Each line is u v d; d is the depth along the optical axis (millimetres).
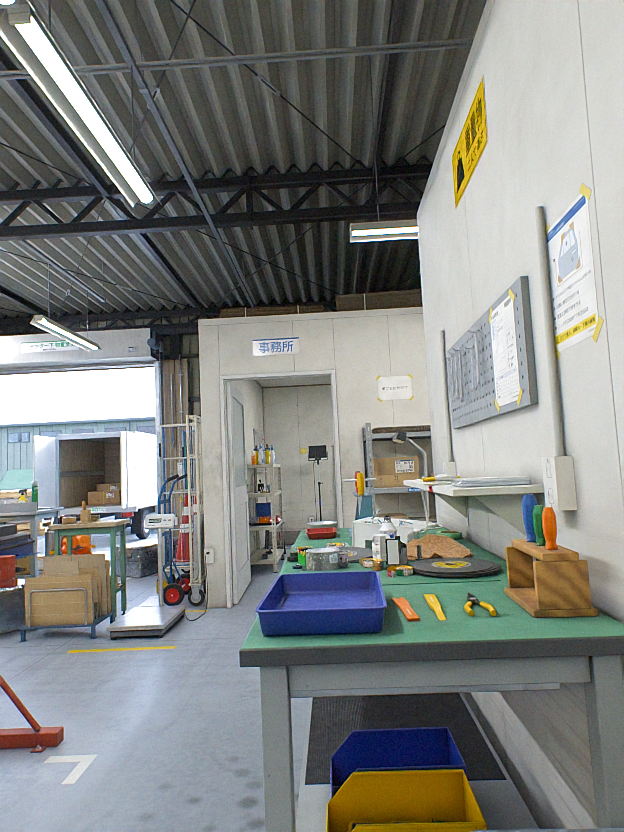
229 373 4759
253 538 6850
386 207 4844
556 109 1193
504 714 1810
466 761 1709
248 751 2217
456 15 3365
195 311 8622
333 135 4530
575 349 1154
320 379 7998
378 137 4272
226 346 4781
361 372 4716
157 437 8364
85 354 8164
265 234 6277
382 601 1017
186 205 5542
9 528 2119
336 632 979
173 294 8038
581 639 911
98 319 8673
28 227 4953
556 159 1203
